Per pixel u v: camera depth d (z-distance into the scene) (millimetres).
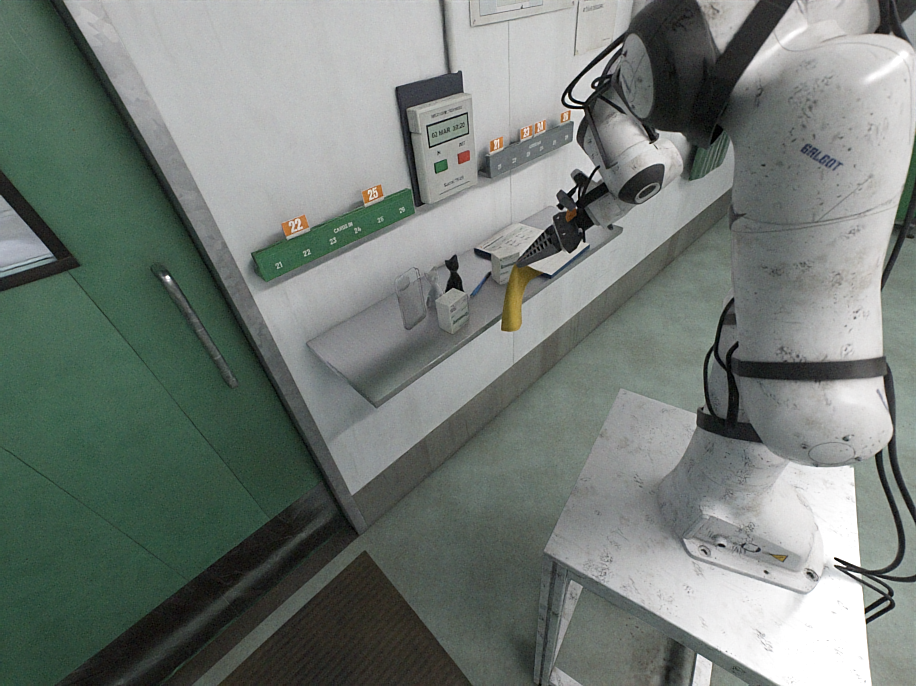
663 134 1983
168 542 1100
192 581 1207
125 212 757
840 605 582
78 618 1022
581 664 1257
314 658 1314
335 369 986
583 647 1288
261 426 1152
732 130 359
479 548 1532
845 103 290
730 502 581
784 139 315
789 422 391
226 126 756
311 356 1098
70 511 905
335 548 1570
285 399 1099
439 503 1675
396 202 1016
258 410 1124
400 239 1144
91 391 836
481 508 1646
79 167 695
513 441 1870
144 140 687
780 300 382
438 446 1726
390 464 1547
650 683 1216
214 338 961
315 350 1038
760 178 341
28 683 1010
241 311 912
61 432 832
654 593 605
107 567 1015
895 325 2240
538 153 1312
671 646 1275
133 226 773
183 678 1314
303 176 889
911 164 2707
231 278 868
